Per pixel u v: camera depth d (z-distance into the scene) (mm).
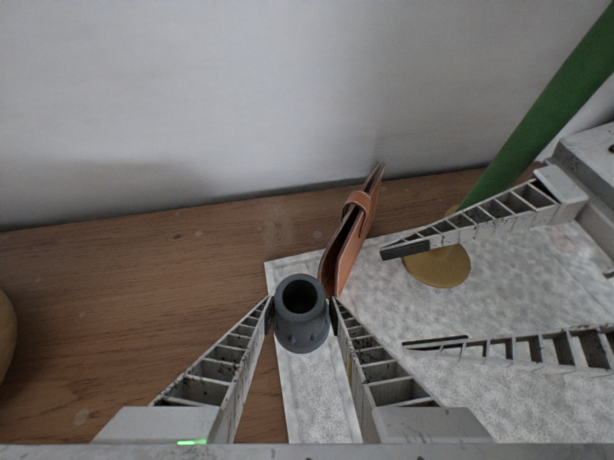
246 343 107
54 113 245
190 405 68
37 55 207
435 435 58
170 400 69
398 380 81
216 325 250
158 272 289
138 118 261
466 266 267
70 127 258
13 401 216
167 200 362
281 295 143
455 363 219
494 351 224
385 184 366
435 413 64
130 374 226
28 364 233
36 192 316
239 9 203
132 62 221
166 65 227
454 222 157
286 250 301
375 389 78
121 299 270
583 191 125
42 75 219
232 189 364
